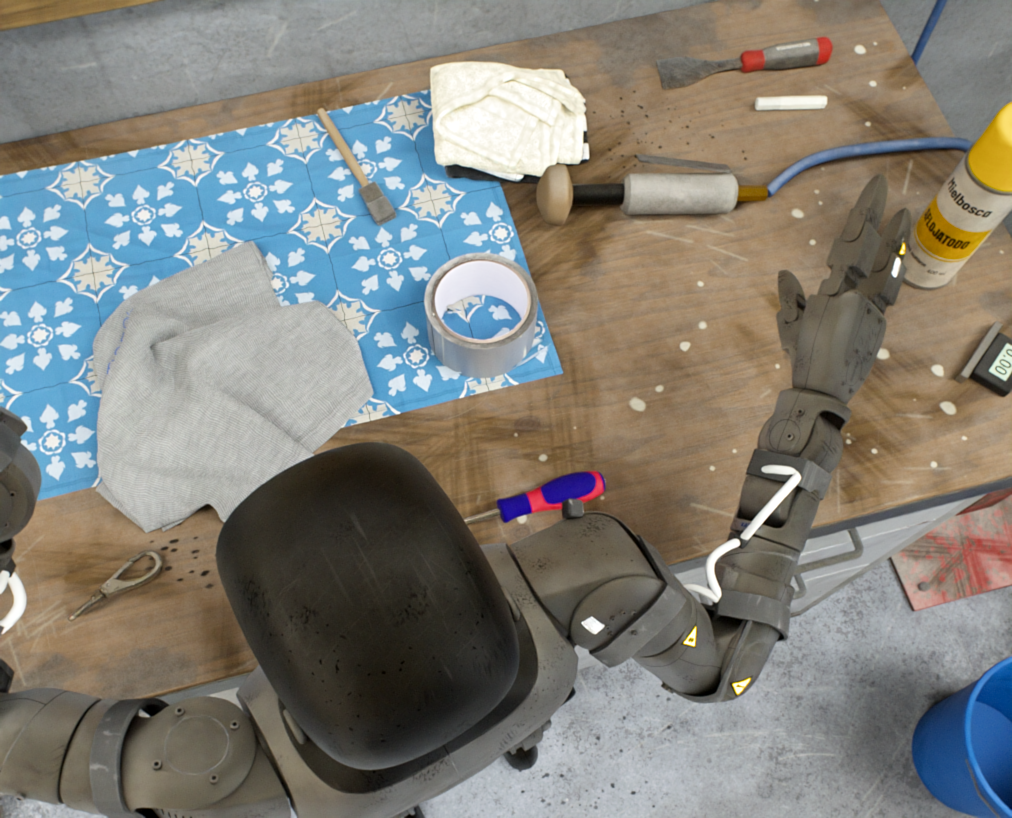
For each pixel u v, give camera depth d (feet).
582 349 2.965
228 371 2.810
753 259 3.085
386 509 1.181
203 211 3.140
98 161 3.212
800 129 3.274
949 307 3.024
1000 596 5.595
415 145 3.241
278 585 1.151
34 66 3.033
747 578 2.269
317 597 1.126
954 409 2.895
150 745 1.658
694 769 5.239
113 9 2.843
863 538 3.530
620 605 1.809
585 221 3.136
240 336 2.833
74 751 1.648
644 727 5.319
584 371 2.937
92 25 2.950
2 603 2.670
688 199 3.014
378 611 1.116
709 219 3.140
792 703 5.369
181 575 2.701
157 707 1.826
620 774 5.228
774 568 2.272
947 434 2.866
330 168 3.204
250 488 2.761
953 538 5.680
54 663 2.610
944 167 3.219
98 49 3.036
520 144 3.086
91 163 3.209
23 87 3.096
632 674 5.424
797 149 3.244
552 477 2.811
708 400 2.903
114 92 3.209
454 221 3.127
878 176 2.231
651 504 2.782
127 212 3.137
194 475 2.654
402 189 3.175
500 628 1.205
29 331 2.975
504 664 1.211
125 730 1.662
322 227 3.120
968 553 5.647
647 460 2.832
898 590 5.606
